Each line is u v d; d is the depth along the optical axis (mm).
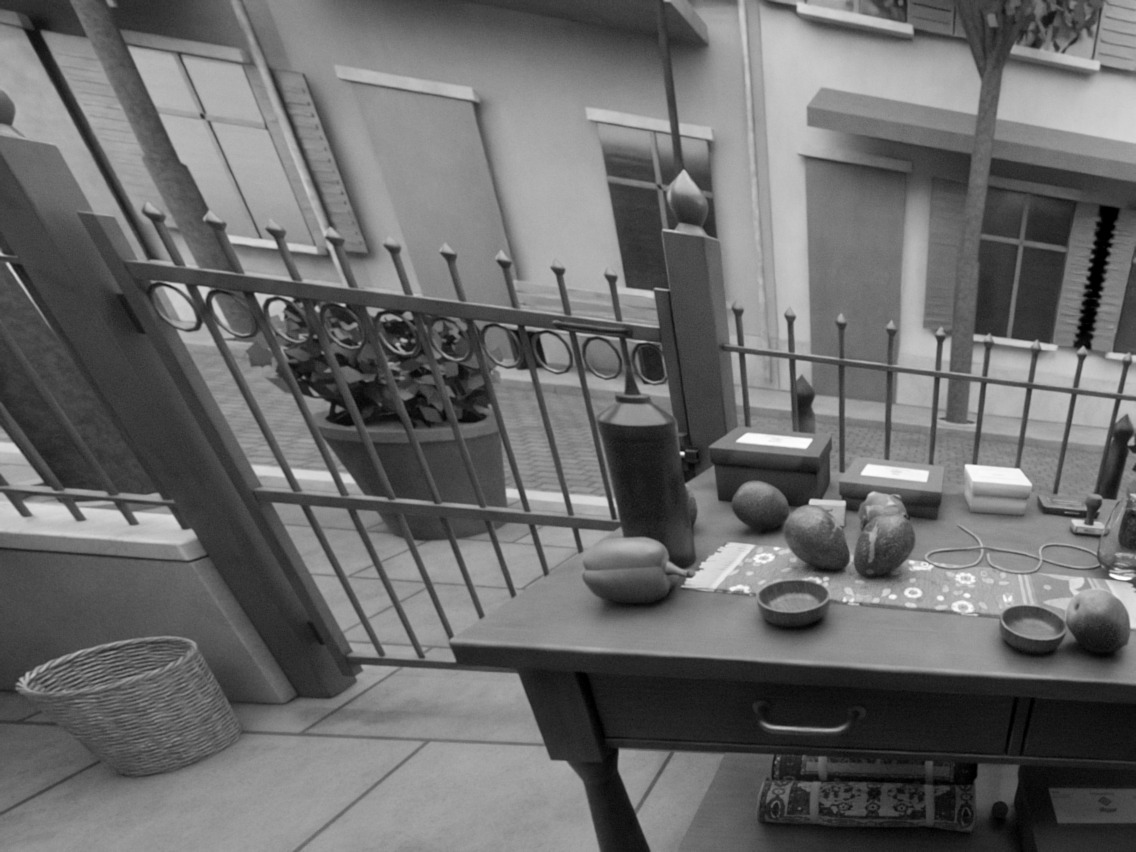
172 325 1032
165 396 1081
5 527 1143
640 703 602
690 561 692
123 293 994
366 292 1018
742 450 875
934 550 827
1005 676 567
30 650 1276
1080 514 1075
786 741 643
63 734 1242
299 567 1286
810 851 1003
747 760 1178
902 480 970
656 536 644
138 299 1000
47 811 1083
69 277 958
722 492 908
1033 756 685
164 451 1108
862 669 549
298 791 1187
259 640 1331
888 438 1216
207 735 1222
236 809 1134
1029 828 1008
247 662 1326
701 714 615
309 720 1362
